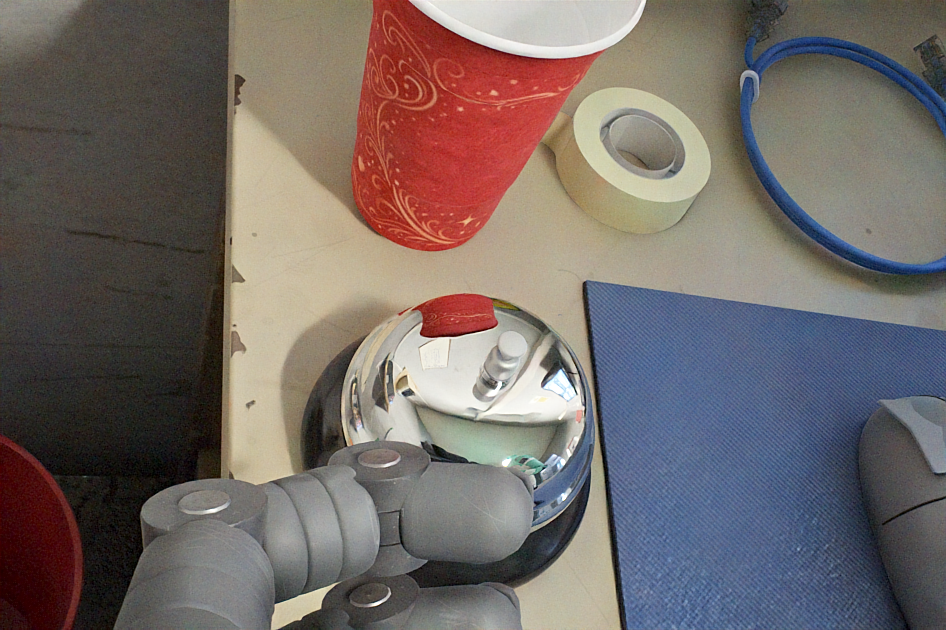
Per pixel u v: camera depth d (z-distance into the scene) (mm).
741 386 377
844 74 499
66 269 785
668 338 380
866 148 474
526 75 291
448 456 279
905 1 548
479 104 303
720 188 433
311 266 356
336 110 396
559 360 302
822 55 502
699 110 455
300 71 402
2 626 967
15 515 856
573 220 401
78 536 764
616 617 320
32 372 896
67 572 802
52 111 654
